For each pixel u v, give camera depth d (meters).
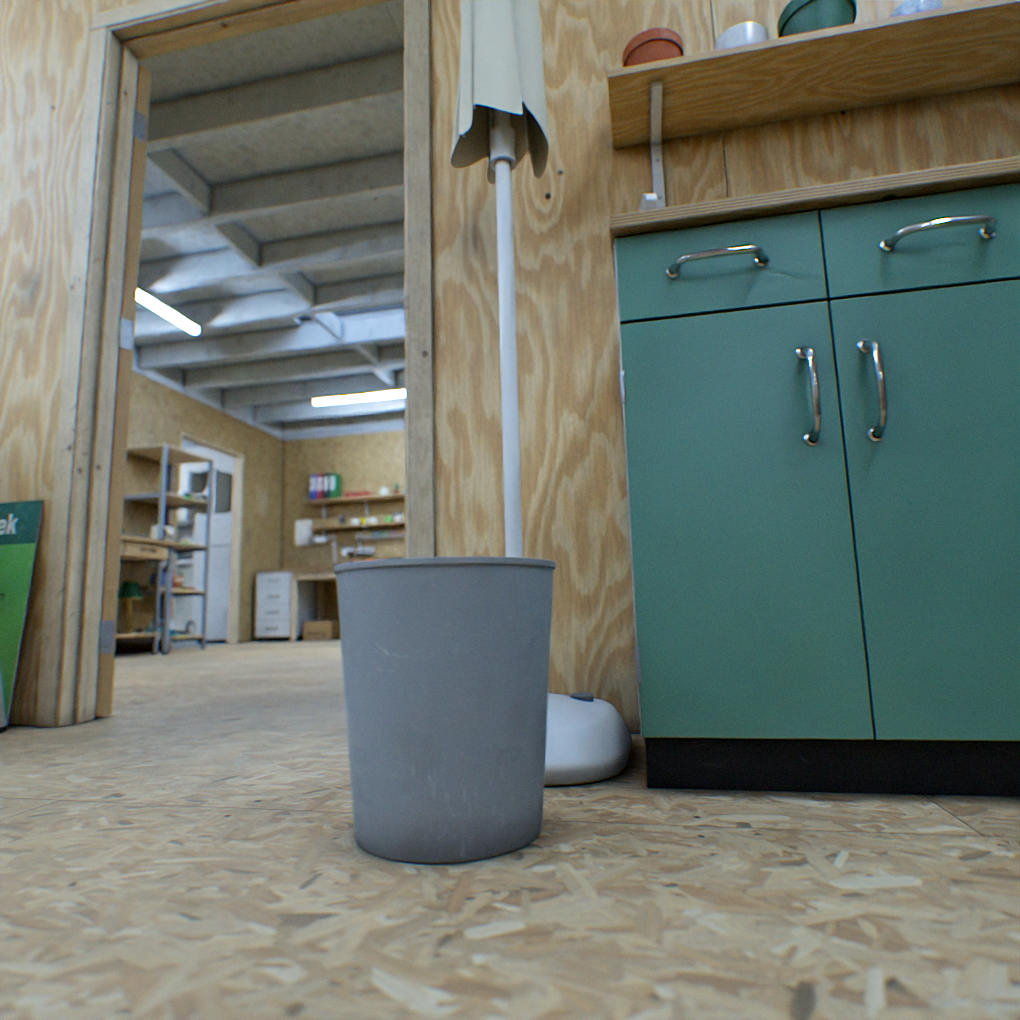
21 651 1.708
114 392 1.885
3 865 0.708
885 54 1.299
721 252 0.933
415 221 1.628
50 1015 0.434
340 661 3.787
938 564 0.859
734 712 0.887
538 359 1.519
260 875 0.666
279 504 7.915
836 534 0.891
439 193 1.636
